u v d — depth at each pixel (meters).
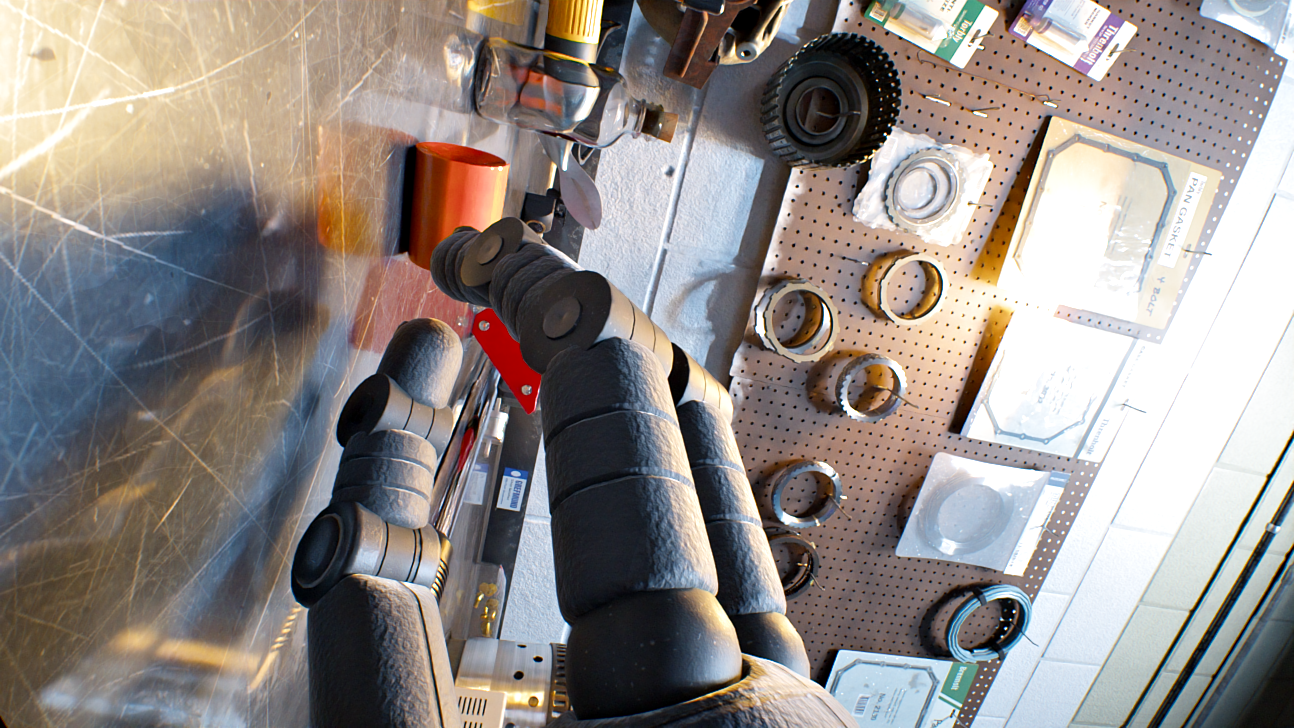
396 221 0.199
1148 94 1.029
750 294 1.088
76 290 0.073
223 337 0.109
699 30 0.654
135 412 0.089
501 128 0.374
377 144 0.167
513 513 1.152
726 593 0.101
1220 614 1.412
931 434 1.184
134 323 0.085
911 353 1.126
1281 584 1.449
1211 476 1.341
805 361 1.009
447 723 0.117
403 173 0.196
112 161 0.075
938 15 0.930
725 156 1.012
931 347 1.127
